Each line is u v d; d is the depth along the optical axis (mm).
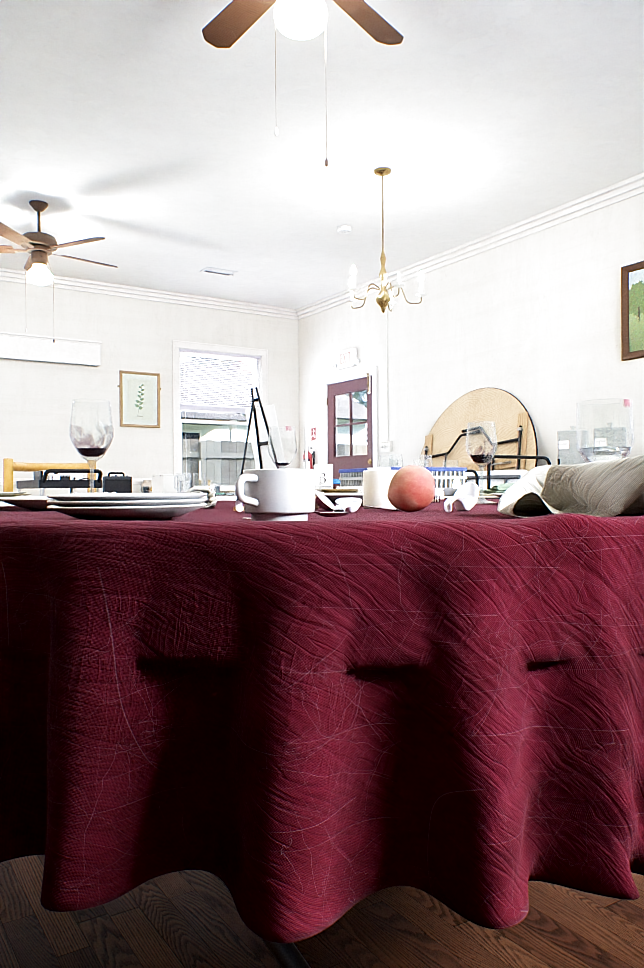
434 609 777
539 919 1464
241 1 3057
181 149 5201
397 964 1329
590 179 5769
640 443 5768
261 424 6373
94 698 795
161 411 8919
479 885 751
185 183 5772
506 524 802
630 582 835
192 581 794
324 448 9375
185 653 796
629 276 5834
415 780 797
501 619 782
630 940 1400
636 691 837
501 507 1040
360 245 7255
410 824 806
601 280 6056
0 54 4090
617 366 5933
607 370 6008
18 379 8092
